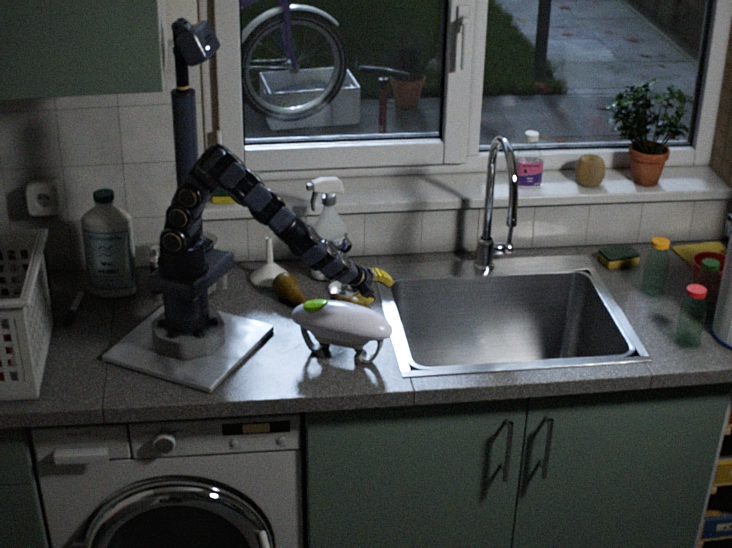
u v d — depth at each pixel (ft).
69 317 8.600
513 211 8.444
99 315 8.758
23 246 8.247
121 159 8.953
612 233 9.898
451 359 9.726
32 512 8.229
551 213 9.717
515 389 8.060
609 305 9.001
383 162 9.721
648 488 8.909
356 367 8.194
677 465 8.828
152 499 8.192
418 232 9.641
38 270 7.758
